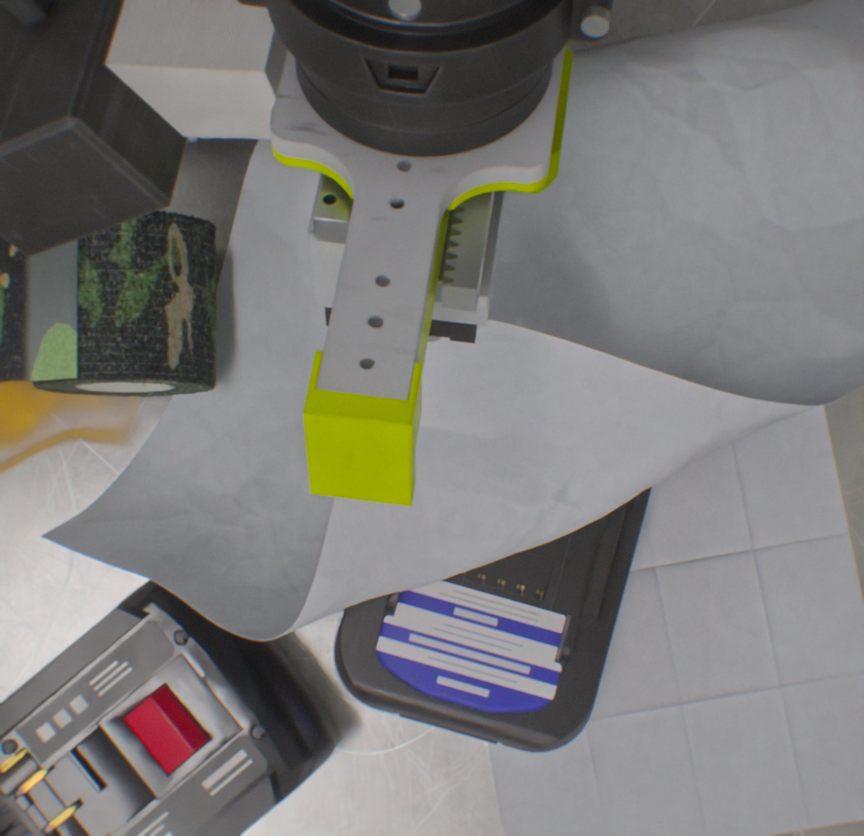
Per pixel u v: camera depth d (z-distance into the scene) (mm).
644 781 575
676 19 596
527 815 574
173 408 582
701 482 583
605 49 569
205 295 549
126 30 394
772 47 559
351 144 381
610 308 546
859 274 549
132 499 570
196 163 591
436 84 353
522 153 380
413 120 369
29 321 540
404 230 369
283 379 569
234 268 578
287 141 382
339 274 363
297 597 532
